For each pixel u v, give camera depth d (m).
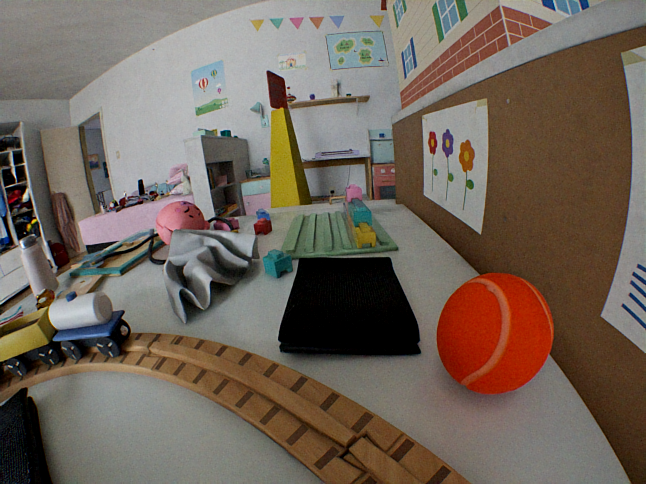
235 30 1.936
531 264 0.147
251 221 0.515
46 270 0.258
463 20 0.178
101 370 0.131
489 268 0.215
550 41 0.070
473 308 0.091
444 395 0.105
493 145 0.181
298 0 1.745
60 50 1.154
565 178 0.100
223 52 2.056
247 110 2.324
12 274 1.454
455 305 0.102
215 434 0.098
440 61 0.277
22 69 0.963
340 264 0.225
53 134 2.075
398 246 0.302
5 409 0.056
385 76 2.034
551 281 0.122
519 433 0.069
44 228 2.219
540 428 0.065
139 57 2.064
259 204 2.305
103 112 2.385
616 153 0.054
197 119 2.396
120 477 0.063
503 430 0.074
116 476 0.063
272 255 0.258
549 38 0.069
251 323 0.189
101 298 0.133
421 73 0.364
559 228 0.112
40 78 1.337
